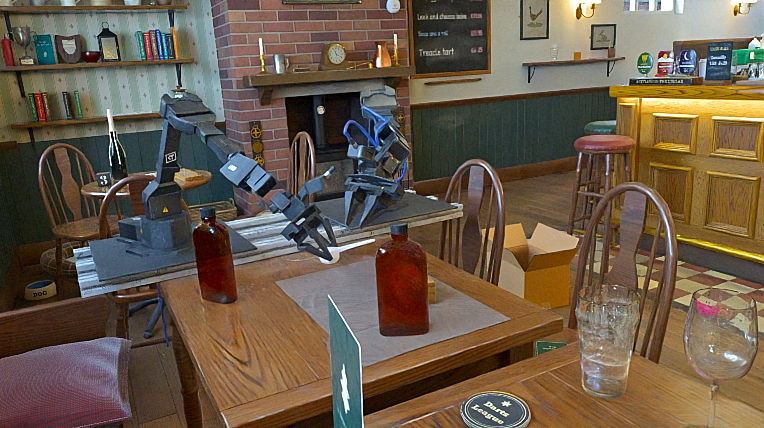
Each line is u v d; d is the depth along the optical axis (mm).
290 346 1055
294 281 1378
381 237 1695
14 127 3706
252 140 4147
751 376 2202
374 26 4408
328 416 976
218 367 994
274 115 4189
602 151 3200
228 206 4513
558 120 6117
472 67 5474
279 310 1217
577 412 811
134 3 3929
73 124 4048
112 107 4140
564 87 6063
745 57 3753
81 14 3938
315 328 1123
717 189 3215
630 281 1510
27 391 1257
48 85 3933
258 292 1324
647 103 3508
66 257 3954
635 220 1492
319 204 1950
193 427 1863
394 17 4469
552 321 1097
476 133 5660
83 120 3878
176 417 2153
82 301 1574
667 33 6614
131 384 2407
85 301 1577
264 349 1049
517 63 5719
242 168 1224
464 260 2066
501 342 1044
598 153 3215
